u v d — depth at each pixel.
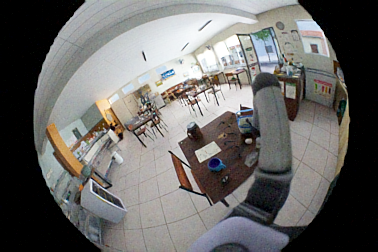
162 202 1.124
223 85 5.137
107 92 4.095
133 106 6.100
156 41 2.222
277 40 1.456
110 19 0.480
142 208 1.051
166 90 6.608
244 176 0.493
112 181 1.840
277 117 0.144
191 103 3.099
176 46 3.583
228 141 0.777
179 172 0.703
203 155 0.805
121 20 0.658
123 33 0.816
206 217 0.764
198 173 0.669
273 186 0.114
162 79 6.285
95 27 0.400
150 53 2.995
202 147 0.897
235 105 2.767
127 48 1.683
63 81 0.506
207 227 0.633
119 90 5.339
